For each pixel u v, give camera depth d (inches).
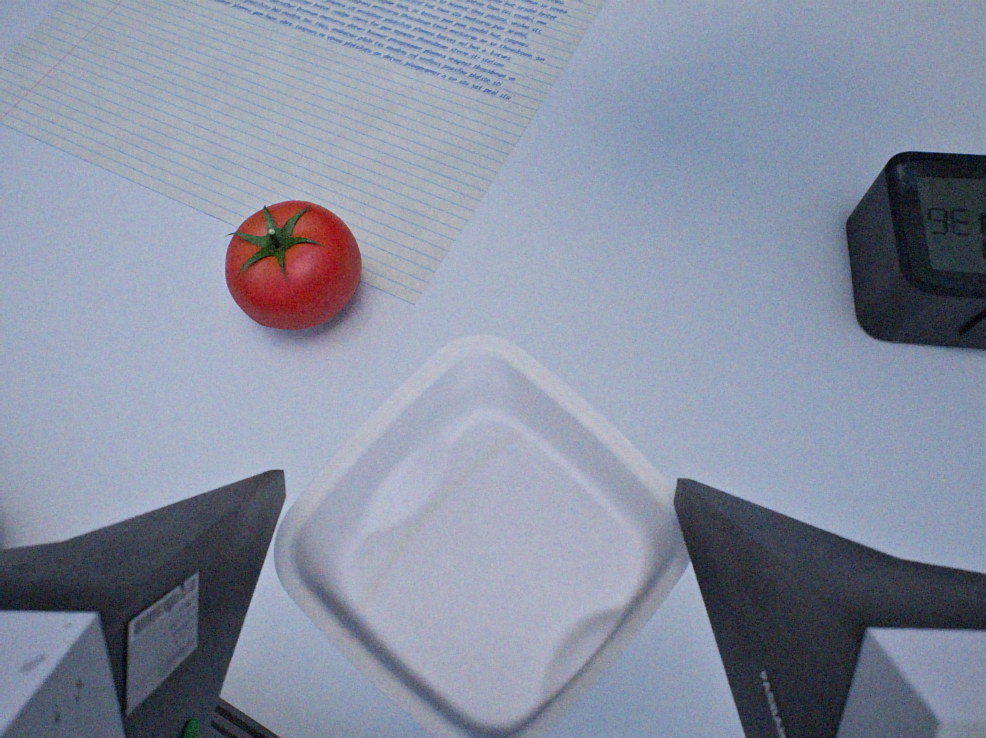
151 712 3.02
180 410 11.56
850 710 2.71
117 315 12.46
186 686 3.39
